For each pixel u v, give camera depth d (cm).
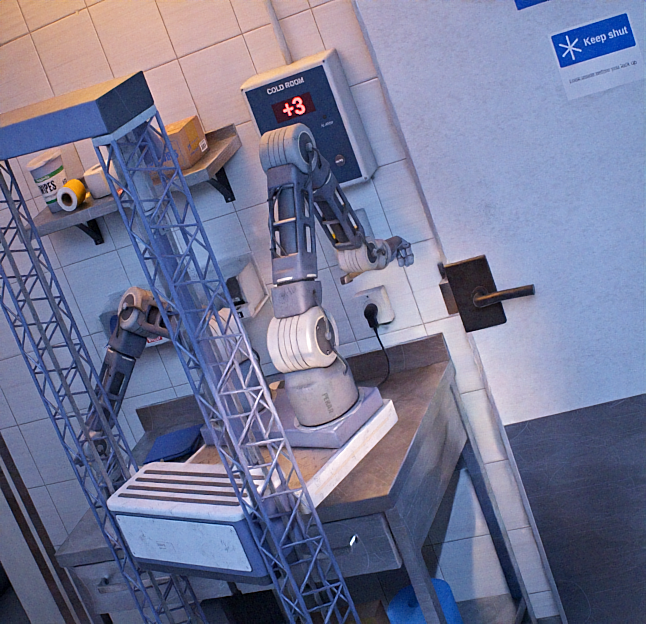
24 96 378.5
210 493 279.5
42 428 424.7
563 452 355.9
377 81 342.5
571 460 356.1
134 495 293.6
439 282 359.1
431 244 355.5
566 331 342.1
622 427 347.3
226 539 272.5
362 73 342.9
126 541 298.4
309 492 279.8
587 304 337.3
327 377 289.0
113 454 301.3
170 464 300.8
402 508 322.3
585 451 353.6
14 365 418.3
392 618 361.6
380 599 407.3
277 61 349.2
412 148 336.4
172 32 355.6
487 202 335.5
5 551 452.7
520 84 320.7
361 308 366.3
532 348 347.2
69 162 382.2
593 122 318.3
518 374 351.5
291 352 288.4
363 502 319.5
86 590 361.8
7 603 569.7
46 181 367.9
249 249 374.1
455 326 362.6
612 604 369.7
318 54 341.3
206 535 276.4
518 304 343.6
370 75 342.4
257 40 348.7
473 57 321.9
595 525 361.5
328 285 370.4
